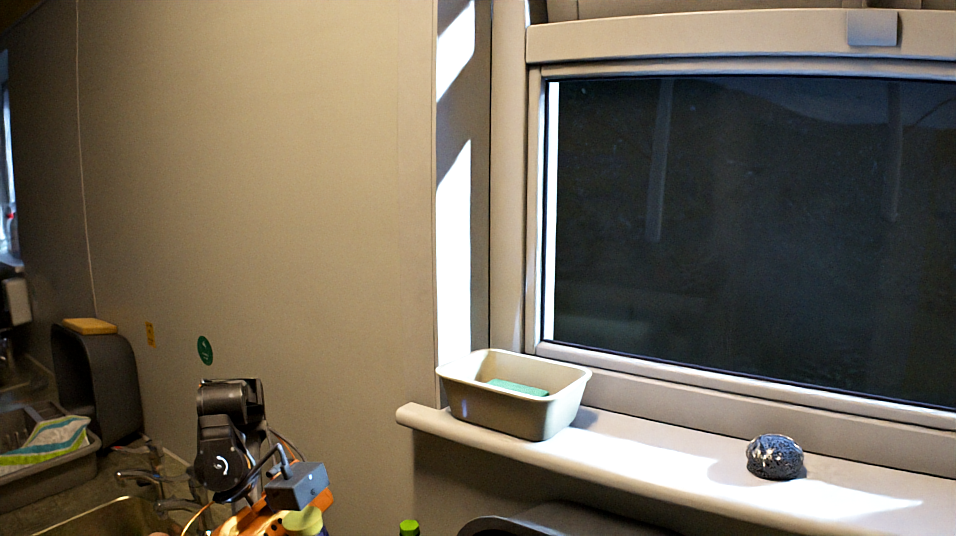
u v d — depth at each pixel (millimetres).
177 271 1156
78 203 1409
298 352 981
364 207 837
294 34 851
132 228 1242
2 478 991
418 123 753
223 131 986
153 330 1270
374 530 974
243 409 702
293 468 679
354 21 785
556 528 656
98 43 1217
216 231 1048
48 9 1381
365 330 883
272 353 1022
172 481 979
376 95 788
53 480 1106
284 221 936
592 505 737
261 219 968
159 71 1076
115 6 1148
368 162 817
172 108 1067
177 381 1250
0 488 997
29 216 1684
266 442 1094
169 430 1330
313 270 920
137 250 1245
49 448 1198
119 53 1162
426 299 801
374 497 954
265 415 972
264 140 928
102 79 1226
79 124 1335
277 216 943
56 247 1565
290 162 903
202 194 1054
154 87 1095
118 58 1168
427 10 713
